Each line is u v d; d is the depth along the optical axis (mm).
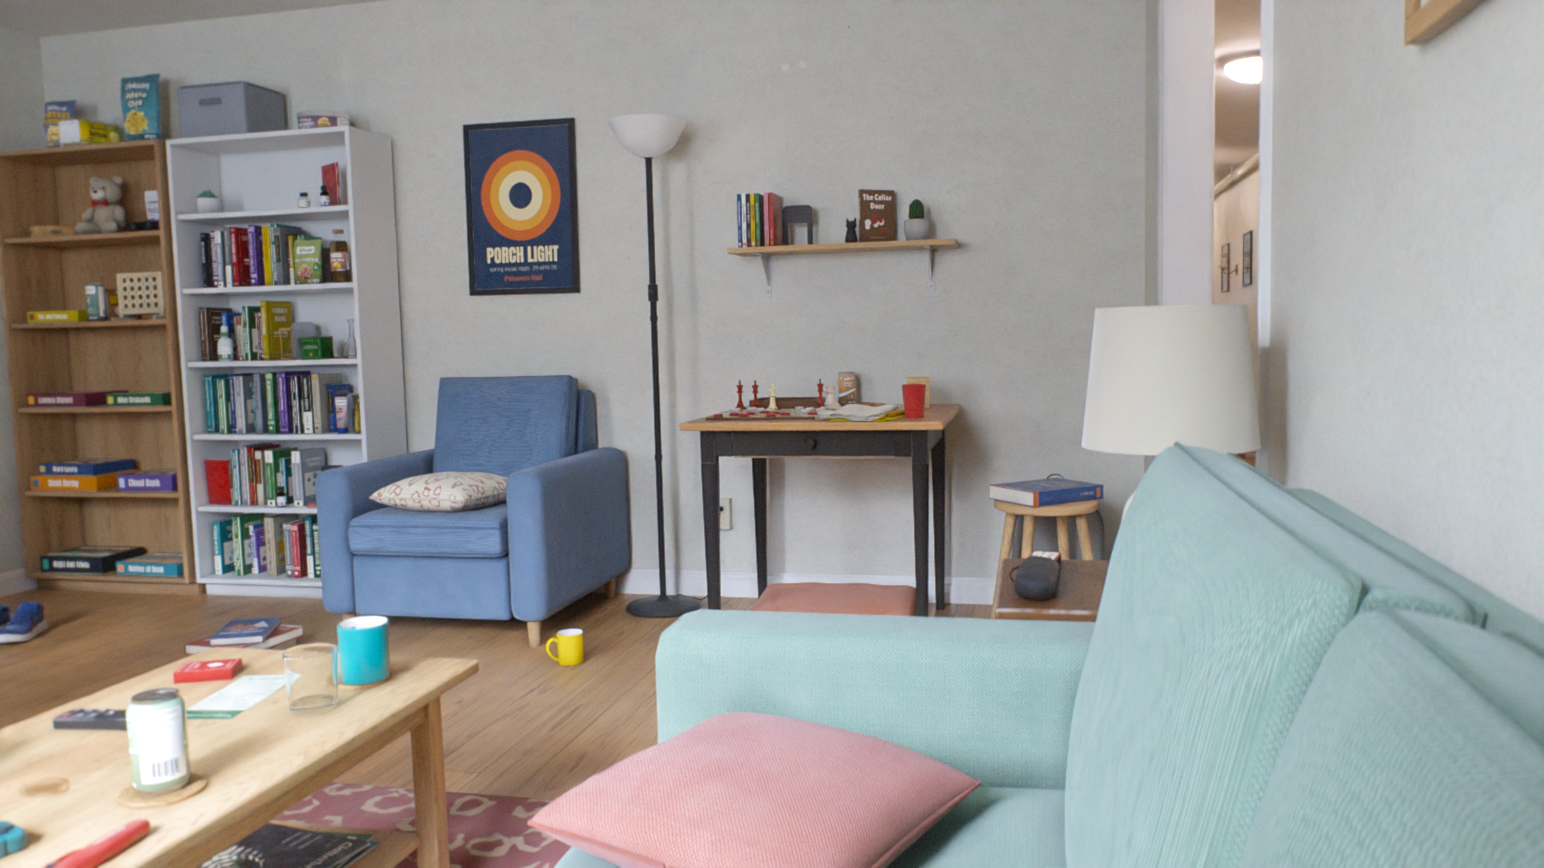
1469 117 971
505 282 4332
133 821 1273
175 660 3548
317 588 4374
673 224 4175
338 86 4431
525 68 4249
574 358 4312
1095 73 3796
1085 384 3897
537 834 2231
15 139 4606
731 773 1164
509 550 3549
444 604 3617
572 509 3745
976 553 4036
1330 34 1424
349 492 3679
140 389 4733
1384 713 418
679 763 1191
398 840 1902
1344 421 1371
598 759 2634
